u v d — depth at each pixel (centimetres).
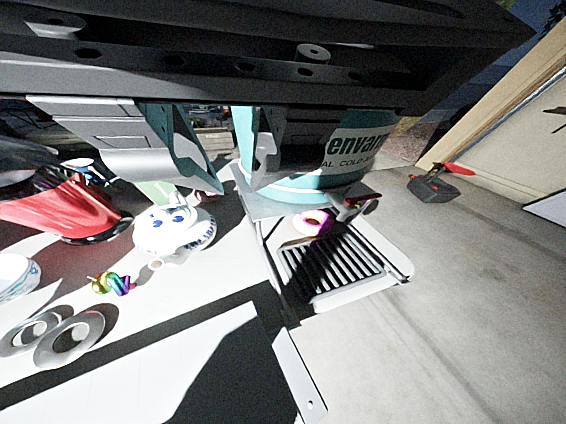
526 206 157.5
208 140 223.2
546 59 123.2
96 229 34.2
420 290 95.1
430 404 62.1
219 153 230.8
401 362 70.8
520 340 78.7
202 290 28.9
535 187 159.3
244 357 20.2
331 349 73.1
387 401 62.2
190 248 28.3
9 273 28.1
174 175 5.7
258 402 17.5
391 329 79.8
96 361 21.5
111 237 36.5
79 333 23.7
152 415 16.6
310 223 42.8
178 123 7.4
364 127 15.8
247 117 17.5
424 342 76.5
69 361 20.7
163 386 18.1
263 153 9.9
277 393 18.0
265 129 8.5
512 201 170.4
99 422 16.1
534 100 146.1
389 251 37.1
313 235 38.2
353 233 40.8
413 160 241.4
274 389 18.3
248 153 22.3
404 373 68.2
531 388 66.5
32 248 33.7
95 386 17.8
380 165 223.8
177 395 17.6
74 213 29.4
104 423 16.1
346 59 5.3
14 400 18.8
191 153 8.9
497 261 112.7
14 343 22.5
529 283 101.4
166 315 25.8
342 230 41.4
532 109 148.3
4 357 20.8
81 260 32.2
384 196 167.1
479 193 179.6
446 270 105.7
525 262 113.1
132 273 30.7
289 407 17.3
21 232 36.6
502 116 153.1
